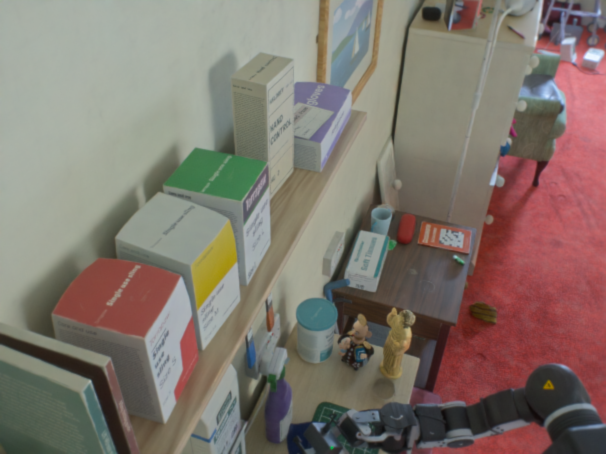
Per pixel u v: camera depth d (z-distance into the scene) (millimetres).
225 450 1129
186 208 729
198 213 723
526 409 1162
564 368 1139
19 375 487
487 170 2669
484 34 2346
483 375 2600
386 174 2639
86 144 649
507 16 2495
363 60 1809
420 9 2537
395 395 1529
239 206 746
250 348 1235
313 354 1574
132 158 742
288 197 994
